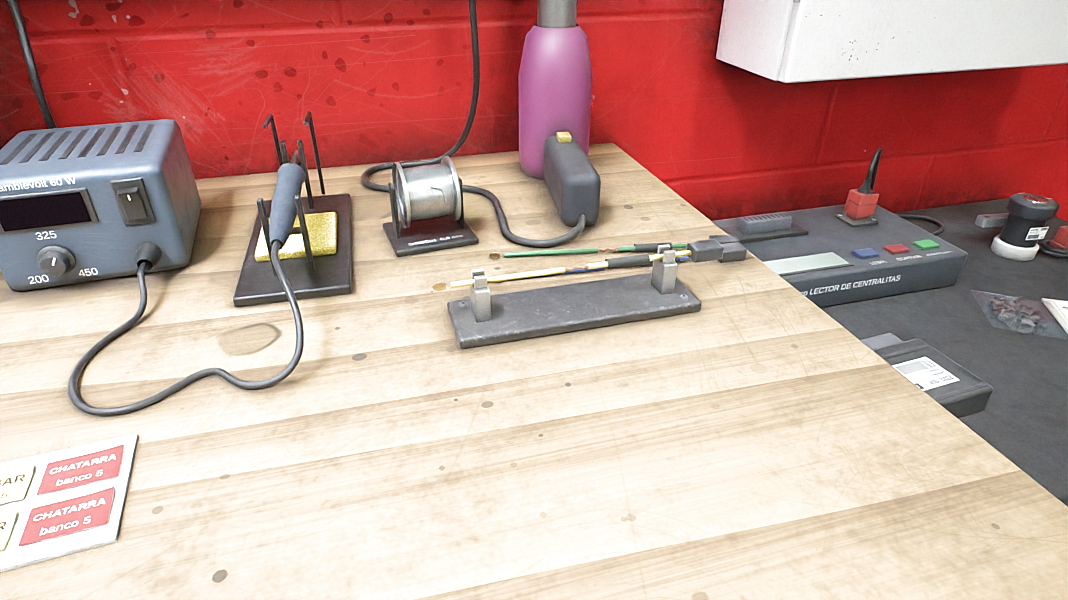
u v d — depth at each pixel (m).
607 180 0.659
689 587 0.264
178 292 0.464
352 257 0.511
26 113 0.590
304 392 0.369
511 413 0.354
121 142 0.488
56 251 0.450
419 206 0.506
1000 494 0.307
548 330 0.416
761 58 0.666
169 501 0.301
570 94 0.609
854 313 0.702
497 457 0.326
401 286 0.473
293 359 0.371
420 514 0.295
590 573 0.269
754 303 0.454
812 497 0.305
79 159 0.456
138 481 0.311
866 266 0.701
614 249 0.517
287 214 0.439
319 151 0.680
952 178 0.951
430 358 0.397
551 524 0.291
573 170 0.541
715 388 0.374
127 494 0.304
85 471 0.313
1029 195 0.795
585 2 0.678
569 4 0.585
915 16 0.639
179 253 0.484
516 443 0.334
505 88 0.700
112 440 0.332
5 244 0.440
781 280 0.483
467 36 0.662
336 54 0.637
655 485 0.310
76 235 0.453
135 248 0.471
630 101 0.748
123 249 0.468
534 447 0.332
